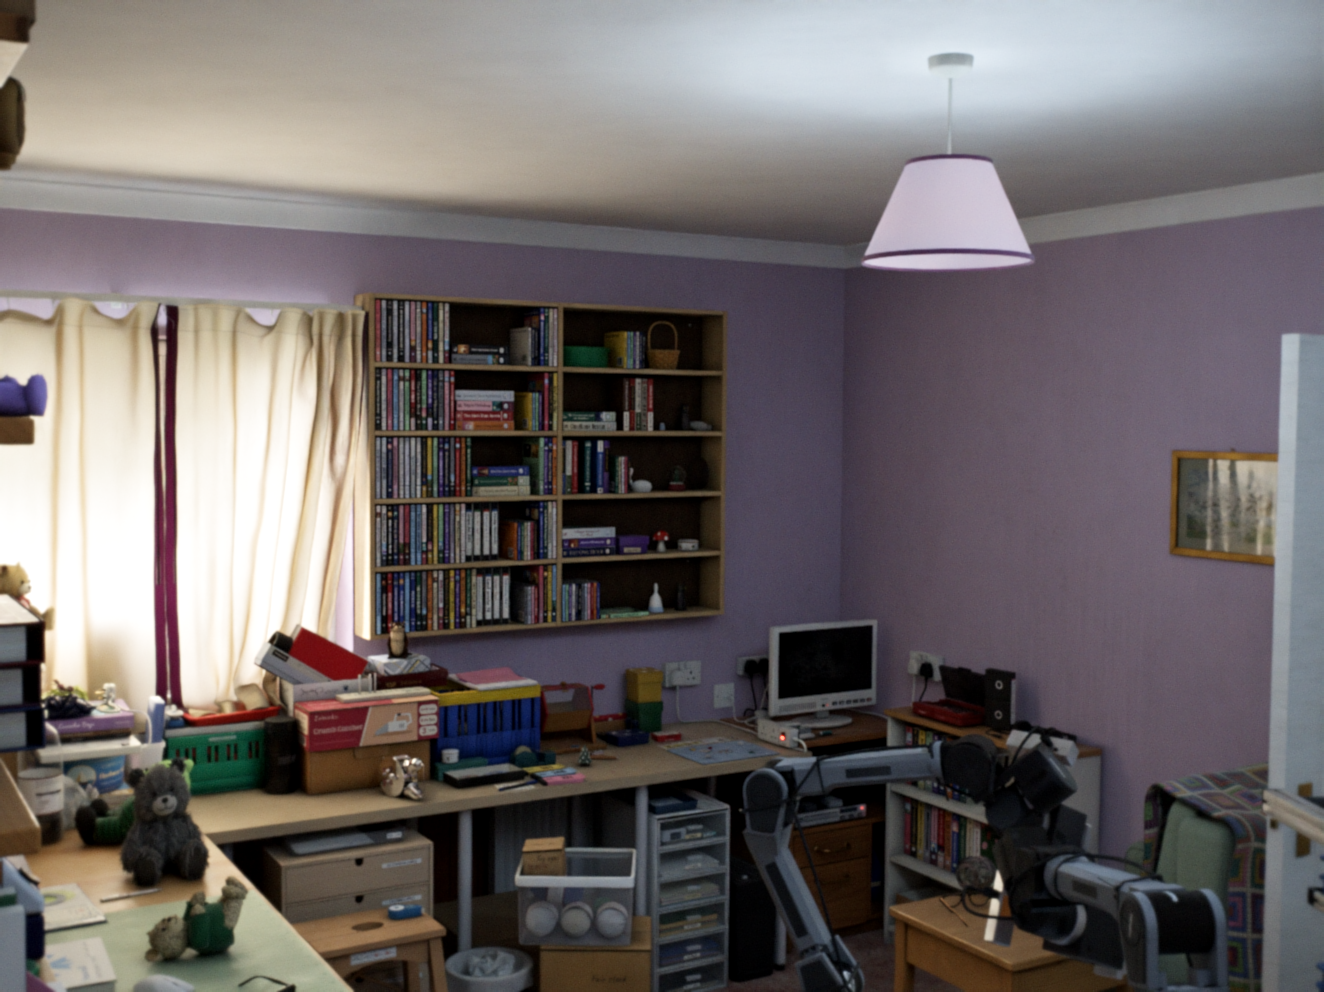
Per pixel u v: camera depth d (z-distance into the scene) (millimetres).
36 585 4104
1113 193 4156
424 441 4580
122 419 4175
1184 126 3195
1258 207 3972
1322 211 3814
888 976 4787
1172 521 4231
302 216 4484
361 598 4579
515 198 4358
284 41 2530
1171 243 4234
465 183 4081
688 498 5244
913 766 1906
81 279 4183
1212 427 4124
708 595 5234
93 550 4167
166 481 4238
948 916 3543
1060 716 4644
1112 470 4441
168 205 4282
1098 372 4481
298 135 3392
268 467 4354
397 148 3548
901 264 2755
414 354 4550
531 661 4967
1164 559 4278
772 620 5464
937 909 3593
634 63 2666
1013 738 1960
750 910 4714
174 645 4268
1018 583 4793
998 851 1797
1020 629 4789
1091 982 3398
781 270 5405
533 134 3354
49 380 4077
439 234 4716
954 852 4852
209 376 4276
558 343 4798
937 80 2779
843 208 4505
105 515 4181
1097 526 4496
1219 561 4112
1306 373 2950
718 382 5151
